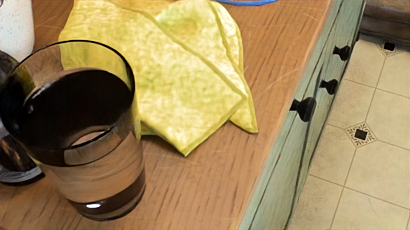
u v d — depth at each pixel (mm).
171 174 413
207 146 426
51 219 398
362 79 1526
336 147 1407
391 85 1509
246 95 442
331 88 806
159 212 396
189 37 477
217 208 395
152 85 440
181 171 414
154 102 435
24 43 461
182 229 388
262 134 429
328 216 1300
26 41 465
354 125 1442
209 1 484
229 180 408
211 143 427
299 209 1315
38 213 402
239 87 445
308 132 915
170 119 424
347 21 1009
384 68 1544
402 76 1524
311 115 544
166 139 417
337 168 1372
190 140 417
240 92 439
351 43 1370
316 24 492
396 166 1365
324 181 1354
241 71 463
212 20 481
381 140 1410
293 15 500
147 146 429
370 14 1557
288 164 801
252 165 414
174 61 443
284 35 487
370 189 1334
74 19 477
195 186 406
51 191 411
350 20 1076
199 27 480
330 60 859
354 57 1573
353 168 1369
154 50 448
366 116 1455
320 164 1381
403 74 1528
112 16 479
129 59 445
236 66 463
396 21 1530
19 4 425
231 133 431
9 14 414
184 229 387
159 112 427
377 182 1343
